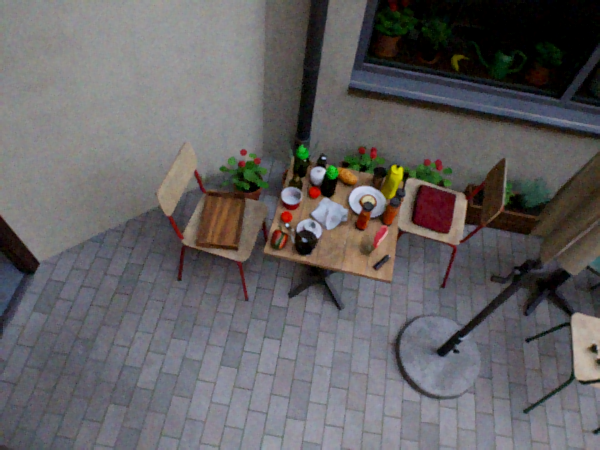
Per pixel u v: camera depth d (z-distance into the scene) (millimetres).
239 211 2509
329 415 2421
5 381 2367
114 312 2623
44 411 2307
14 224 2415
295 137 3008
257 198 3070
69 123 2170
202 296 2723
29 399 2331
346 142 3089
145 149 2596
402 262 2968
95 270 2753
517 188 3187
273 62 2643
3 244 2415
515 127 2747
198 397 2413
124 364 2471
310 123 2880
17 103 1940
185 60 2309
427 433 2412
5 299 2605
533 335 2768
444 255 3024
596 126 2650
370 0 2344
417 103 2721
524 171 3040
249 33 2429
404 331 2644
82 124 2219
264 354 2568
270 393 2456
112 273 2752
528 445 2420
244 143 3107
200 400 2406
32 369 2412
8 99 1903
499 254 3066
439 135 2901
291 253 2094
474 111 2651
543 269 1678
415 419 2446
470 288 2907
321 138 3096
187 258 2850
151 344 2542
